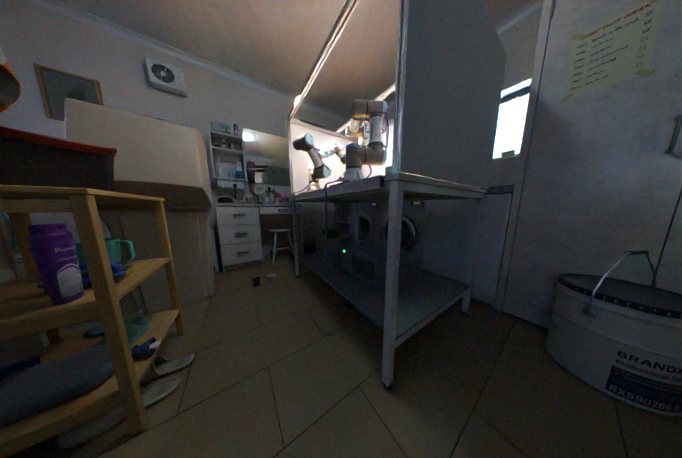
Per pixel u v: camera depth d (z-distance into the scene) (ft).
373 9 4.225
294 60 5.683
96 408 1.500
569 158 2.723
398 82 1.527
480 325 3.225
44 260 1.319
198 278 4.048
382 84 6.794
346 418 1.803
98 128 2.544
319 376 2.252
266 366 2.395
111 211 3.020
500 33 4.654
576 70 2.598
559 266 2.905
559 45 2.709
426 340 2.861
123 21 4.490
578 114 2.618
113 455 1.535
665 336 1.732
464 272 4.155
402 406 1.911
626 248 2.386
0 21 3.771
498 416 1.818
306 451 1.559
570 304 2.296
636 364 1.860
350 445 1.598
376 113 2.609
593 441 1.623
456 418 1.801
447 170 2.114
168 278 2.787
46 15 4.069
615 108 2.365
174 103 5.502
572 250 2.776
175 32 4.772
